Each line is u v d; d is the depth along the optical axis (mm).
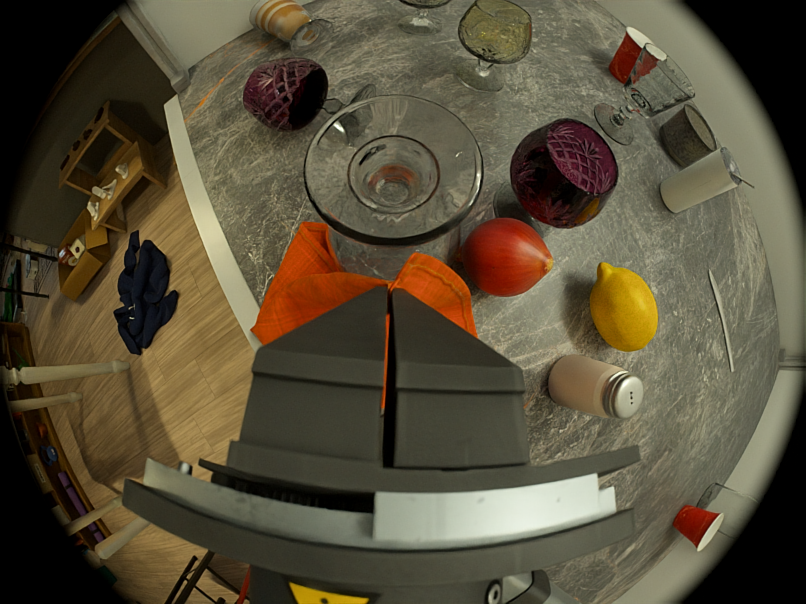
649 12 262
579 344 305
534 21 346
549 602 111
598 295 267
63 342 1016
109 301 1053
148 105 868
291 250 290
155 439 1013
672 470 294
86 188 786
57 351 1007
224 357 1058
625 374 201
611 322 254
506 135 321
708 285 318
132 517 950
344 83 322
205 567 758
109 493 952
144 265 999
